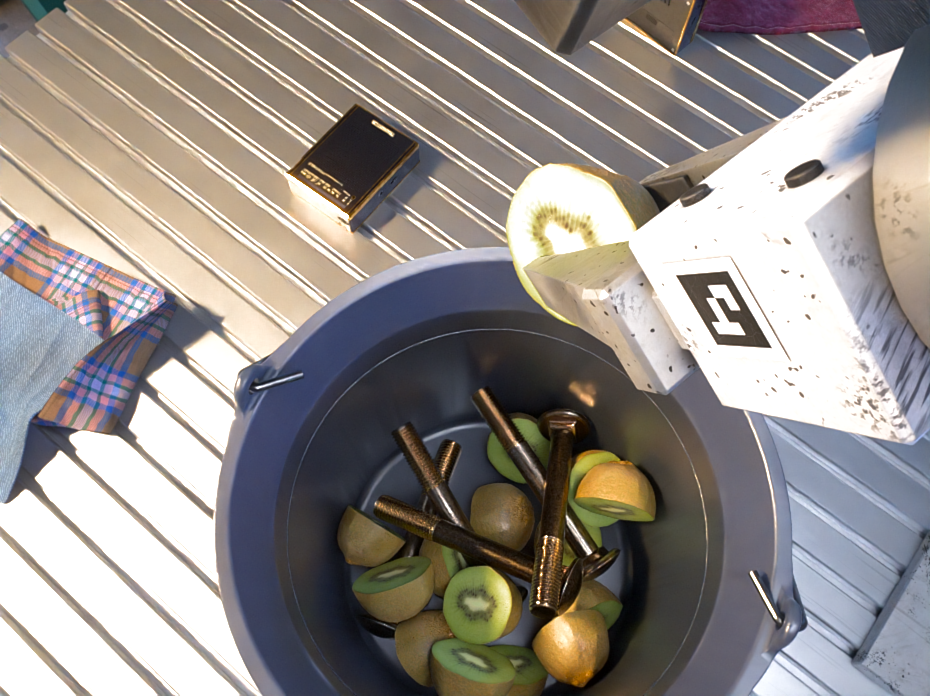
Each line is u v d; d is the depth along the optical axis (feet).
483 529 2.004
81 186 2.546
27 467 2.212
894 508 2.212
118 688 2.010
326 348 1.604
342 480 1.991
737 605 1.450
